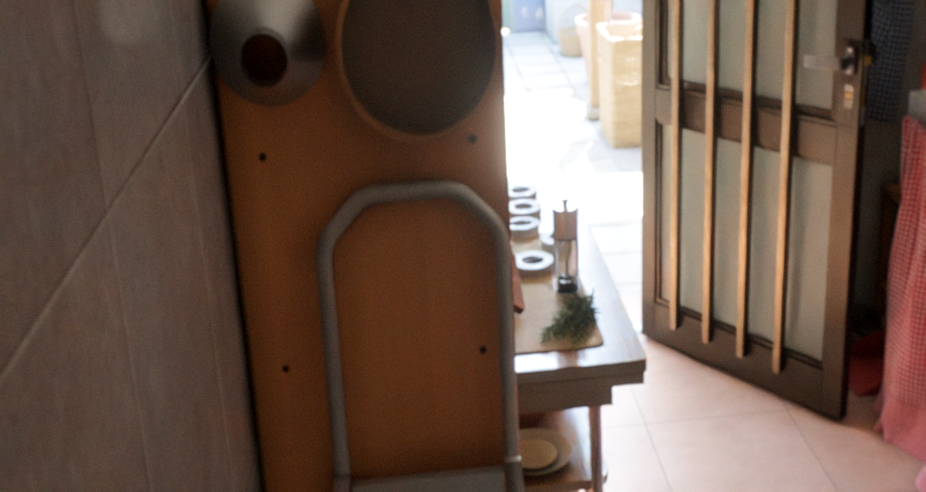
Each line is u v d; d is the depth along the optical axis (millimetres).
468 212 1421
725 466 3213
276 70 1345
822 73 3156
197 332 1163
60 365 723
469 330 1471
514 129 6360
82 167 799
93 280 808
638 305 4201
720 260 3616
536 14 8636
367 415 1498
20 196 671
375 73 1356
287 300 1438
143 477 911
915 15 3719
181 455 1053
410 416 1503
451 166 1400
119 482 841
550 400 2184
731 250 3570
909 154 3122
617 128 5955
